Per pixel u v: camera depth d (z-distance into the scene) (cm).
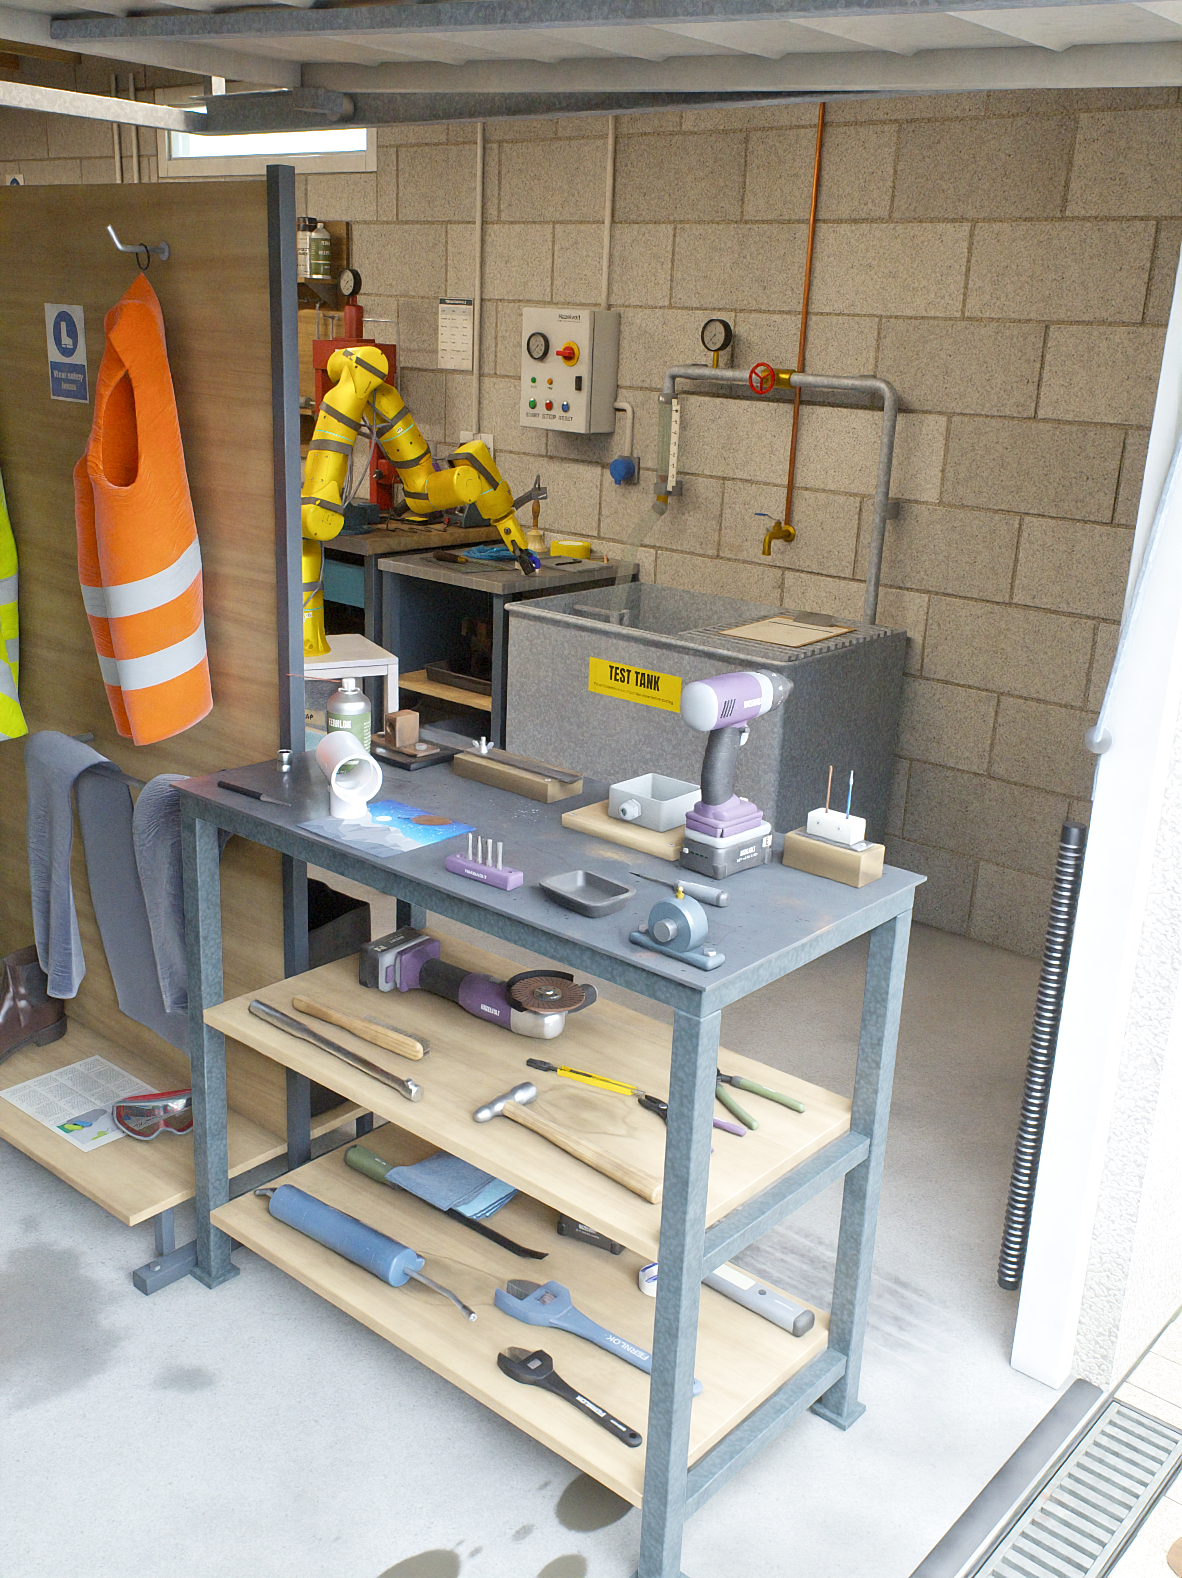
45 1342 236.3
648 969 171.3
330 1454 215.9
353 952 276.5
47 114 600.5
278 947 259.4
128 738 276.6
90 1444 216.1
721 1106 213.8
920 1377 236.7
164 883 245.1
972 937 405.7
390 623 443.3
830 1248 268.1
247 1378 230.1
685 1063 171.9
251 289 228.6
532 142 447.3
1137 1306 237.1
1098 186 345.0
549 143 443.3
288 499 232.8
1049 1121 226.4
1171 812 210.0
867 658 382.9
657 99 238.8
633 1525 205.7
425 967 241.7
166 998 249.4
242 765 255.3
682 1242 178.0
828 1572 199.6
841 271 390.6
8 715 290.1
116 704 257.0
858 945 398.3
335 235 506.5
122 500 236.1
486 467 405.0
